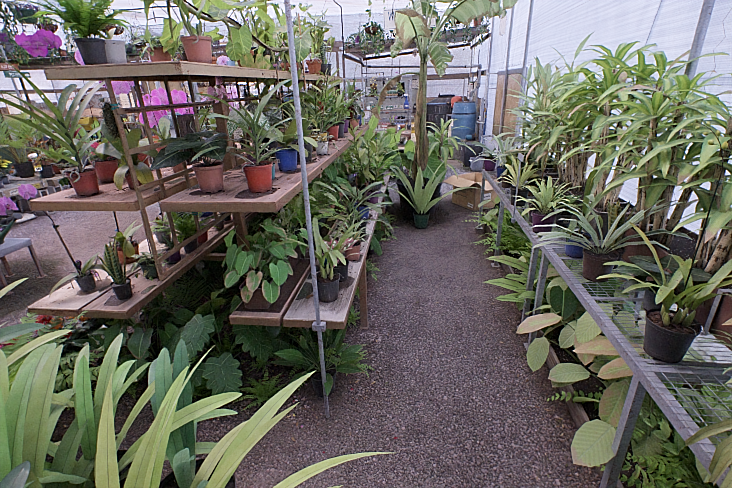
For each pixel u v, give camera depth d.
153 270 2.248
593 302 1.643
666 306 1.218
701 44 1.964
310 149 2.425
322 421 1.993
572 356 2.195
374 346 2.552
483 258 3.769
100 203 1.711
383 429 1.939
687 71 2.025
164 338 2.082
